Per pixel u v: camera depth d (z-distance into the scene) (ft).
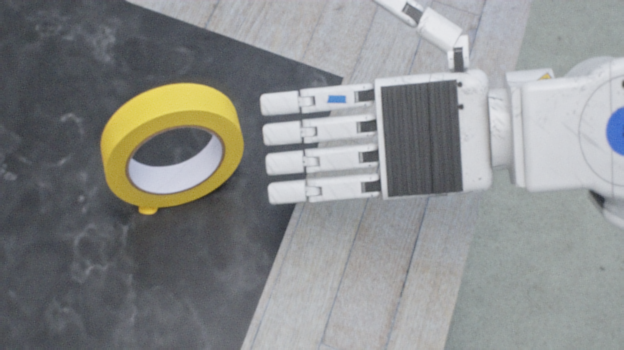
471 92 2.001
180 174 2.353
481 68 2.643
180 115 2.090
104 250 2.310
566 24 5.827
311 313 2.236
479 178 2.026
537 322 4.759
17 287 2.252
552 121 1.844
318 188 2.119
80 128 2.501
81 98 2.554
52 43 2.654
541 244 4.998
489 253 4.963
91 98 2.555
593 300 4.830
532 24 5.821
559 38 5.765
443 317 2.237
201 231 2.343
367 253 2.324
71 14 2.713
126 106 2.108
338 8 2.751
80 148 2.468
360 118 2.072
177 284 2.265
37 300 2.235
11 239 2.321
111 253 2.306
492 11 2.758
